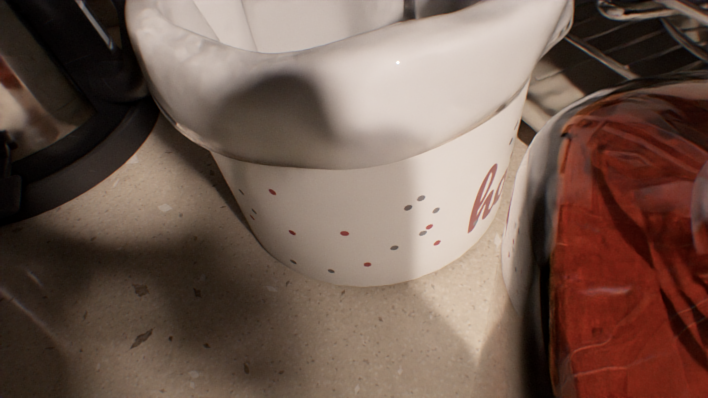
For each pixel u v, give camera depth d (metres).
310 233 0.203
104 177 0.313
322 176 0.171
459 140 0.169
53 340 0.238
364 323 0.224
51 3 0.275
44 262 0.274
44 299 0.256
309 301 0.236
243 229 0.273
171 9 0.184
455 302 0.226
